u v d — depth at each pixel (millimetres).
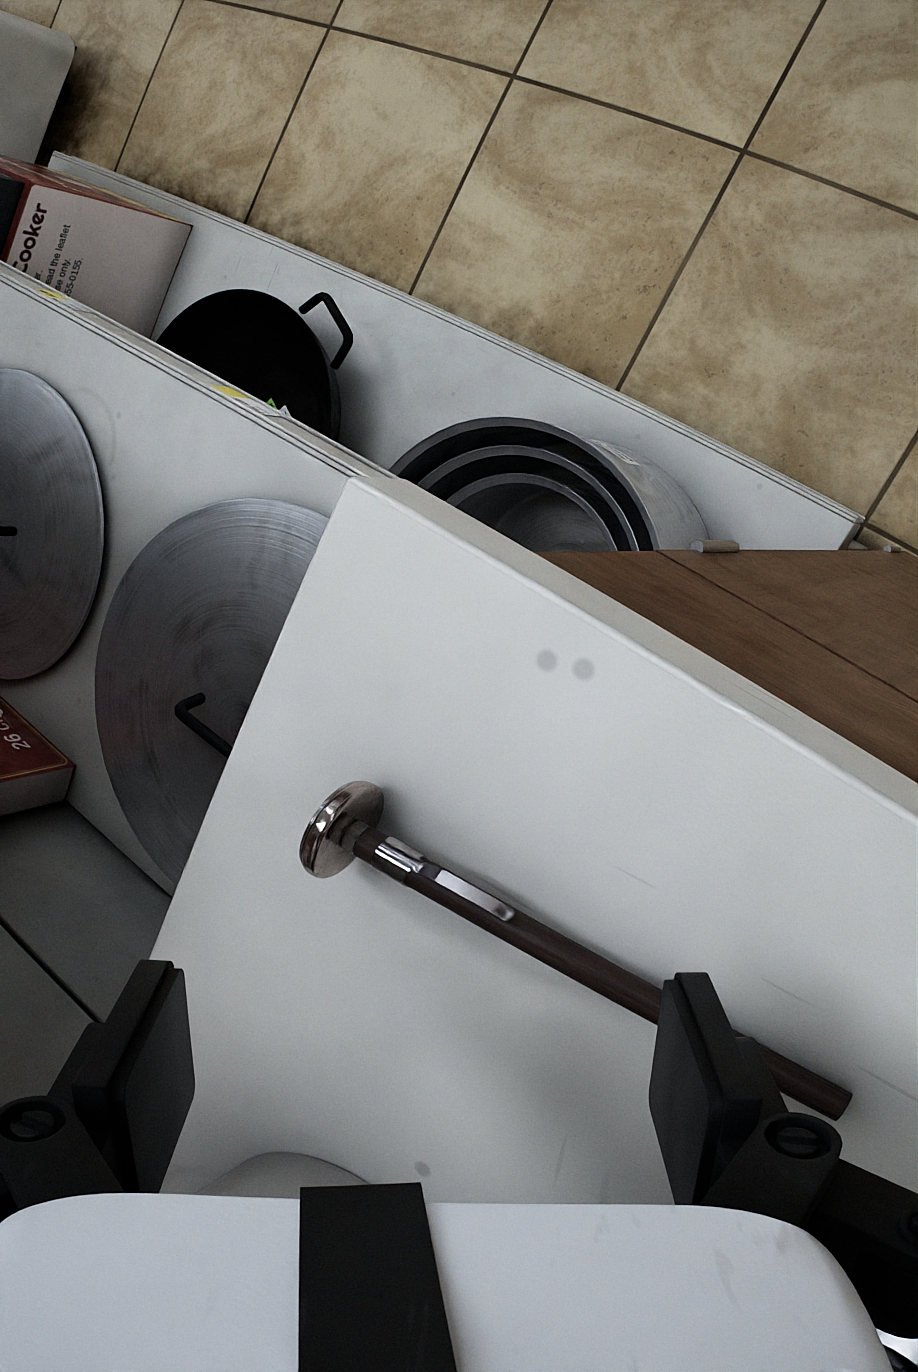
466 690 248
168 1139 165
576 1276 102
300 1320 92
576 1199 257
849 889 209
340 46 1208
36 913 708
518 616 238
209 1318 93
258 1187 287
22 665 805
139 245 1169
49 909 717
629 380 1100
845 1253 128
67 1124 134
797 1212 122
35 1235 105
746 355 1031
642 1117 243
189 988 319
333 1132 297
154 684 718
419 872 243
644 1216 113
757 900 219
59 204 1053
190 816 722
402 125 1184
